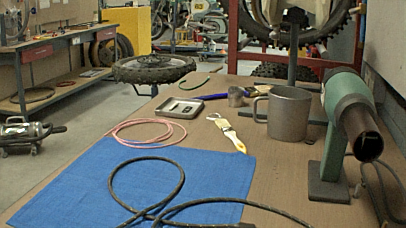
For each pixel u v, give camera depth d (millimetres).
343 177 515
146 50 5213
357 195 469
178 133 723
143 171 563
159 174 554
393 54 684
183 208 465
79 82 3746
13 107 2904
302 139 693
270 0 605
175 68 2180
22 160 2345
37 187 499
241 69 5374
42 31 3599
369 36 945
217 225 417
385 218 416
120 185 518
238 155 611
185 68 2233
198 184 526
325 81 449
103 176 542
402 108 681
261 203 467
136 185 520
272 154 628
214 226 416
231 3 1186
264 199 487
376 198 468
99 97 3902
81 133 2875
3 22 2599
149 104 908
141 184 523
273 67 2078
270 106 686
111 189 494
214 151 639
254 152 637
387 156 605
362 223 413
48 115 3311
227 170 570
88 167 569
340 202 461
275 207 466
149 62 2289
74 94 4037
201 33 5942
